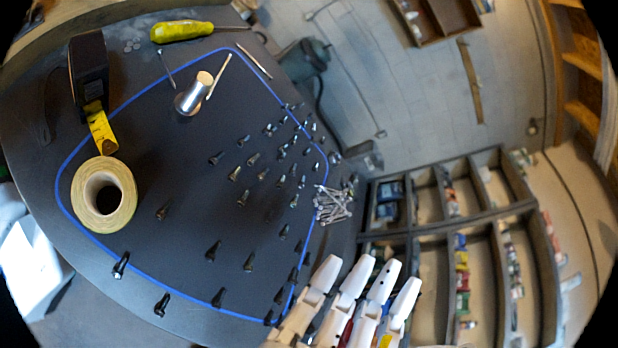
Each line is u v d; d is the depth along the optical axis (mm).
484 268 1019
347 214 391
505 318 494
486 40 888
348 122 1983
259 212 230
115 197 107
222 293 154
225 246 181
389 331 81
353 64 1551
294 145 322
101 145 98
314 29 1426
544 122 933
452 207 1393
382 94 1651
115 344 225
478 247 1195
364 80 1621
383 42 1320
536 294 463
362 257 112
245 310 170
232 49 256
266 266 213
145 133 140
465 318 826
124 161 119
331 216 331
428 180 2100
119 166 85
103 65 69
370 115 1842
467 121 1458
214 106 213
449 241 1183
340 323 83
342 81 1700
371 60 1469
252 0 1084
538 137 1068
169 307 114
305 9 1307
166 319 106
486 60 1002
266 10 1386
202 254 159
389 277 105
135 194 91
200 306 138
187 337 111
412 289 97
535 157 1164
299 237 273
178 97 157
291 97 361
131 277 99
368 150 1837
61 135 67
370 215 1938
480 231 1268
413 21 1090
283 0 1284
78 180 59
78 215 55
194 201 169
